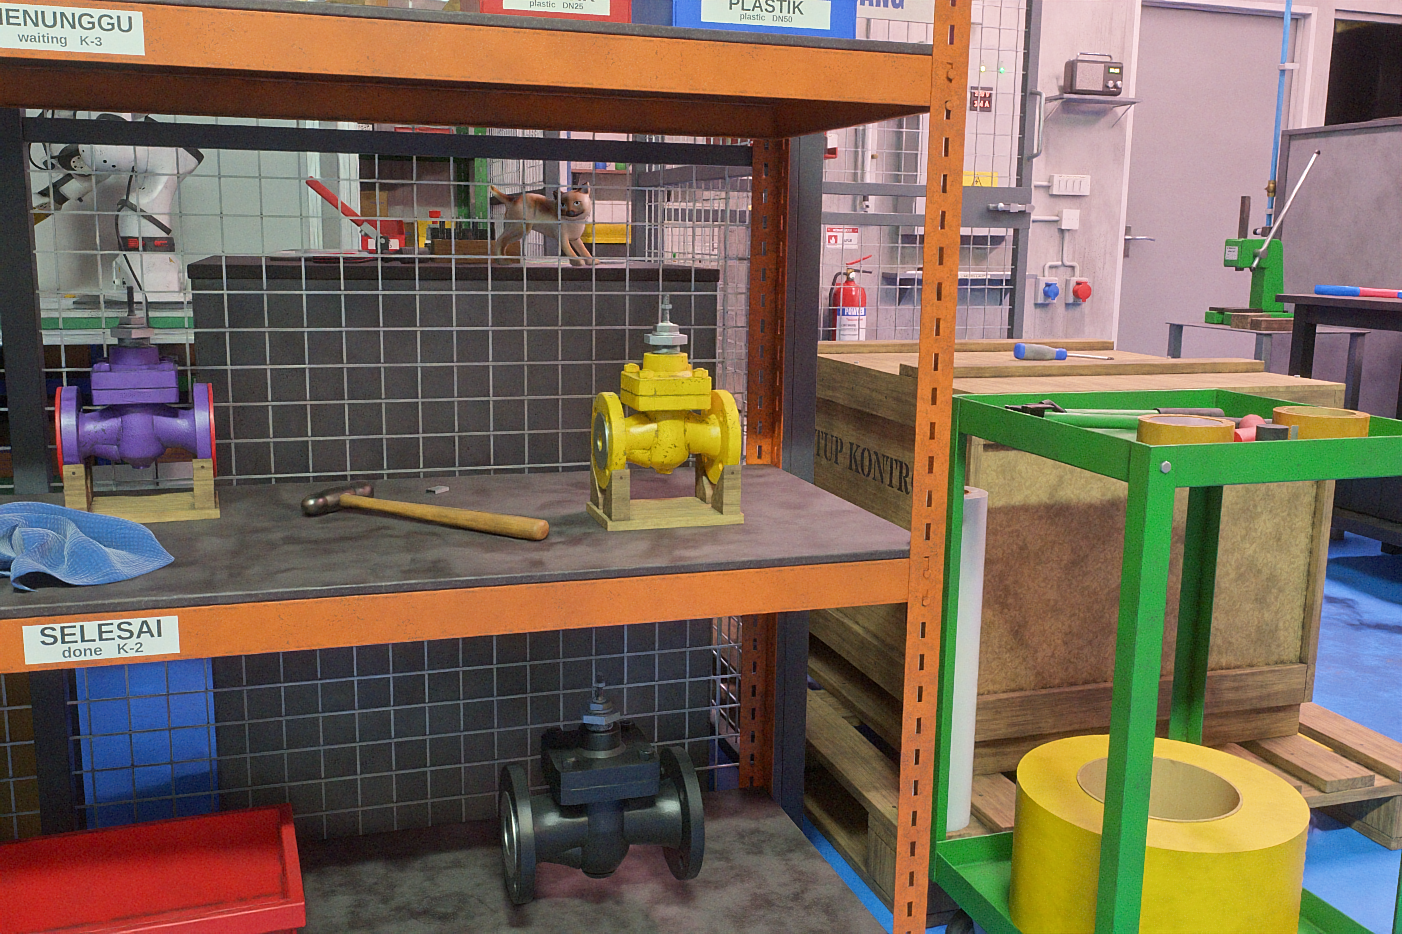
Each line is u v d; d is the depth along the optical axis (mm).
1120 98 5544
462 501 1638
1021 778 1647
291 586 1235
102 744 2508
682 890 1709
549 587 1308
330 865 1760
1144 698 1329
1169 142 5966
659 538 1456
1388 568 4055
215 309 1748
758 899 1689
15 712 1818
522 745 1994
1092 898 1513
